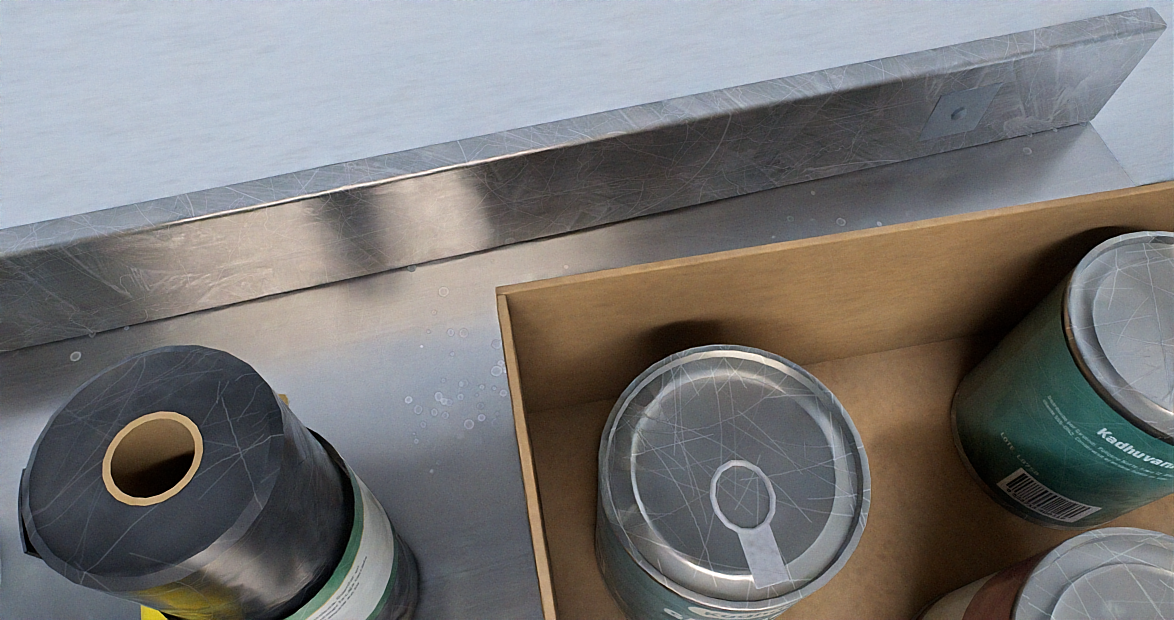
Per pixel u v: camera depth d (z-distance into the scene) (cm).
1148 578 27.7
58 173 37.1
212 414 21.4
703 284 33.8
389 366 44.2
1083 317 32.6
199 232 39.9
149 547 19.8
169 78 34.3
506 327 30.7
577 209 46.6
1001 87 47.1
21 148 35.4
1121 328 32.4
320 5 33.2
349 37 34.9
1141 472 32.6
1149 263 33.9
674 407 30.5
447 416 42.8
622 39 39.1
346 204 41.0
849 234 32.9
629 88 42.2
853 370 44.0
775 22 40.8
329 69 36.1
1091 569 27.8
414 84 38.1
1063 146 52.2
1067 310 32.3
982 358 44.4
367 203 41.3
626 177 45.2
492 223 45.6
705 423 30.2
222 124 37.2
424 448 42.0
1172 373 31.5
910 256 35.2
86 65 32.7
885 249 34.2
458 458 41.7
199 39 33.0
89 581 19.4
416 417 42.8
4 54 31.4
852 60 44.9
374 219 42.6
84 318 43.3
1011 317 43.8
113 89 34.0
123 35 32.0
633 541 28.1
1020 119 50.6
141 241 39.3
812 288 36.1
